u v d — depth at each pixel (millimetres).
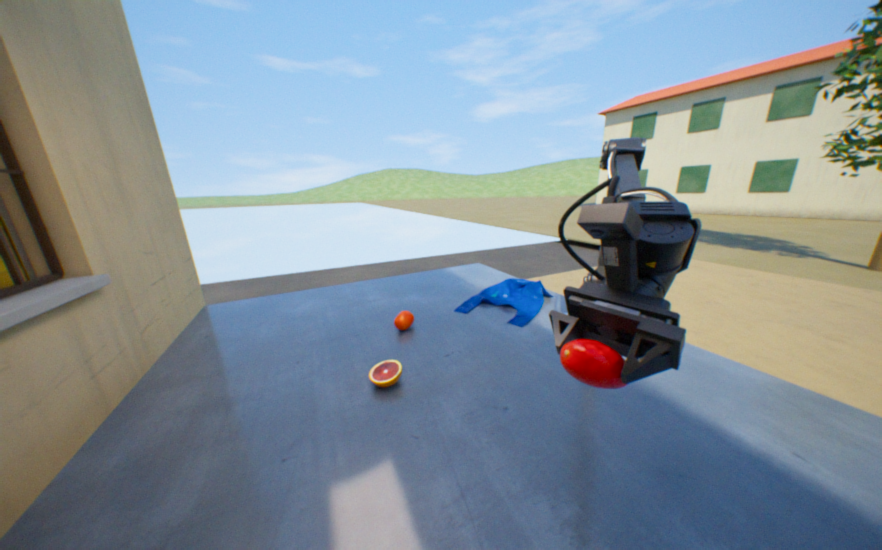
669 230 283
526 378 643
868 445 459
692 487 402
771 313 2718
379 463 450
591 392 594
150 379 675
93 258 892
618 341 294
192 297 1492
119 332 953
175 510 390
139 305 1072
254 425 531
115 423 545
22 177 772
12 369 627
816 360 1985
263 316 1011
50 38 855
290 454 470
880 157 3661
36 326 691
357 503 393
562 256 5991
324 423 532
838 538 341
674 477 417
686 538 344
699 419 519
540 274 4770
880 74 3483
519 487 408
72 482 433
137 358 1020
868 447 456
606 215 252
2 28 717
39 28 823
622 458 448
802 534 345
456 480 421
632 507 379
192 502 400
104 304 908
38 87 792
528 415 538
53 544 355
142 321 1076
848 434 480
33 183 789
